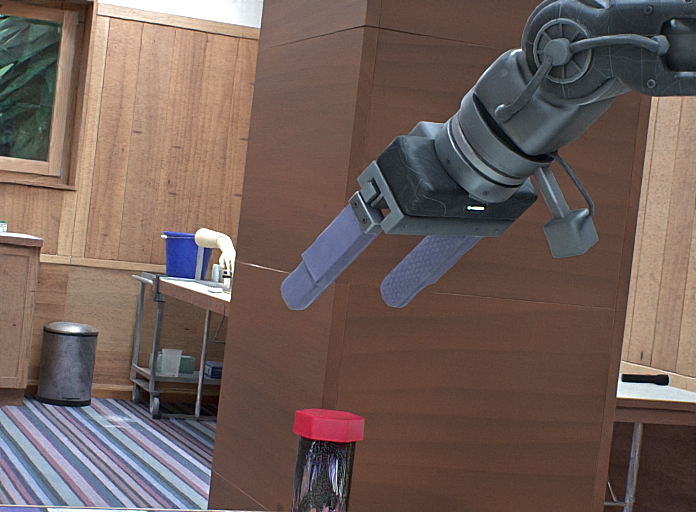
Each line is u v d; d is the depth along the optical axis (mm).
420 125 934
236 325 2274
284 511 1989
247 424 2176
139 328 7795
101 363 7861
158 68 7869
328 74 1991
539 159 892
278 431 2044
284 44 2185
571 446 2044
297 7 2143
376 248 1909
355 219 917
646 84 805
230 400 2266
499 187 894
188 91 7941
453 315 1959
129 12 7780
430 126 937
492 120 873
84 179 7757
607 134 2031
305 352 1972
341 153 1916
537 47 833
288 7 2183
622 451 4547
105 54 7757
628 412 3845
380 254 1912
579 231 870
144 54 7834
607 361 2057
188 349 8042
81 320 7803
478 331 1975
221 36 7991
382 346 1922
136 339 7793
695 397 4051
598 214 2034
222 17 7985
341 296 1895
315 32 2058
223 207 8062
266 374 2116
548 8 830
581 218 874
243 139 8079
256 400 2147
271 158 2190
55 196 7705
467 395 1975
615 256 2050
